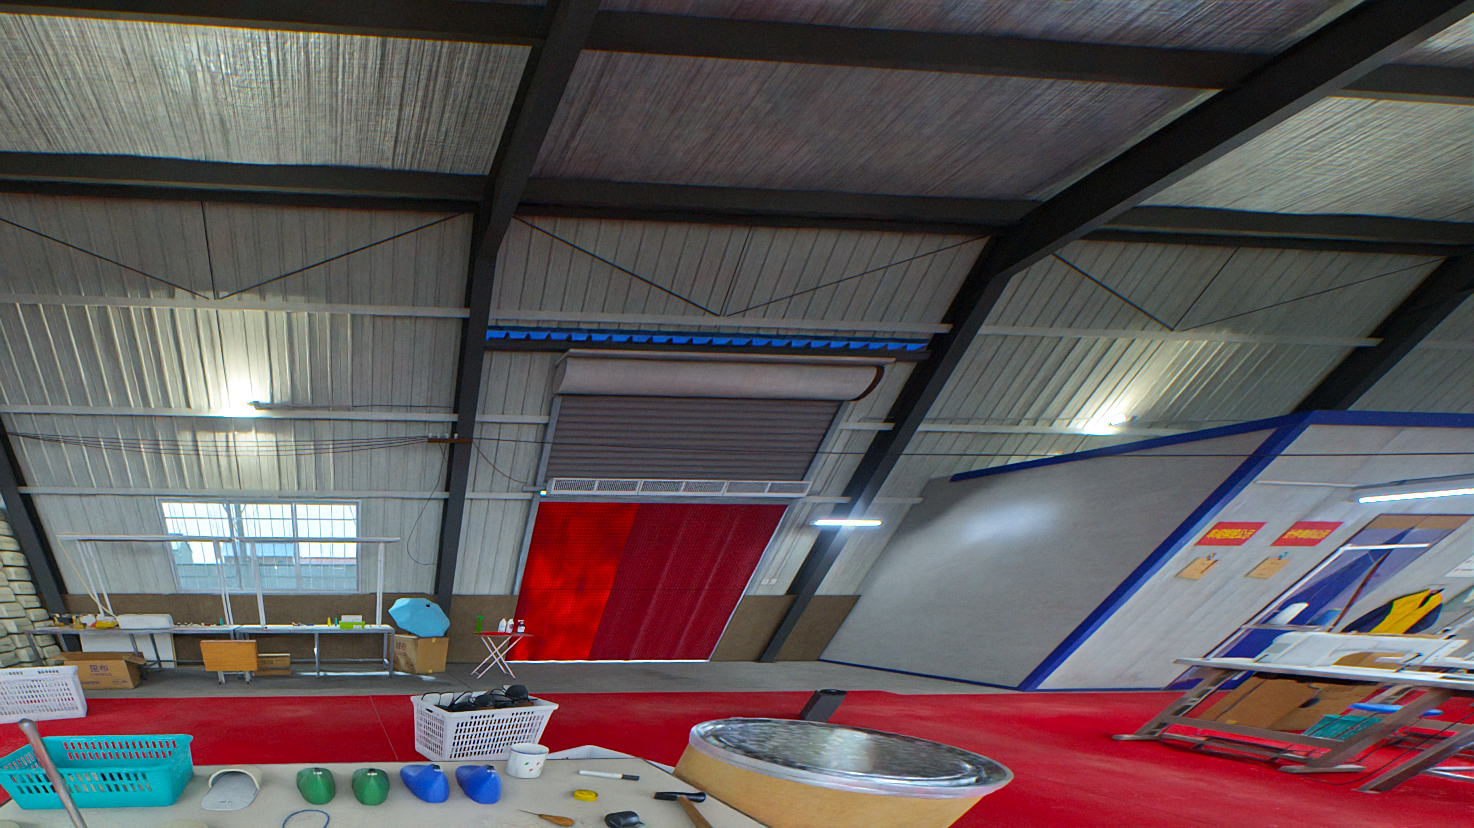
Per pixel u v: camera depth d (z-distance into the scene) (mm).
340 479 5849
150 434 5466
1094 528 4893
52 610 6422
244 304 4768
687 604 7006
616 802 1042
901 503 6364
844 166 4185
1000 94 3649
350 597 6663
